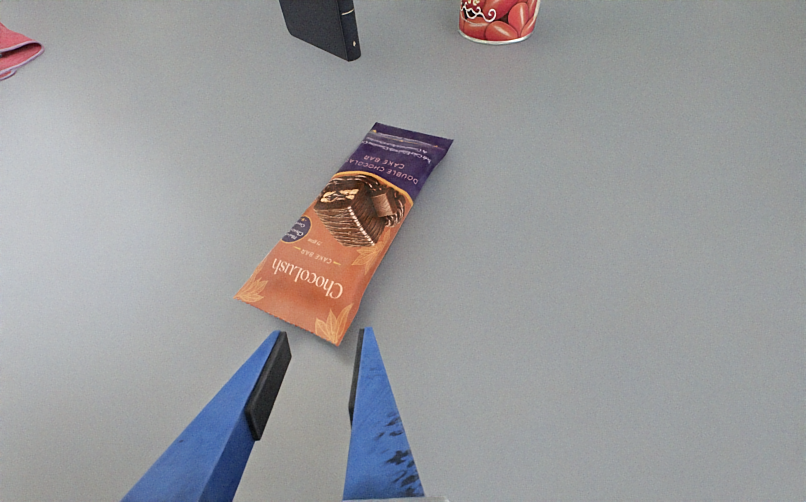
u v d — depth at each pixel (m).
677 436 0.167
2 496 0.168
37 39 0.523
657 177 0.273
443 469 0.165
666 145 0.295
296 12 0.434
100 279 0.244
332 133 0.334
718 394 0.177
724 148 0.289
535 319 0.208
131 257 0.255
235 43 0.473
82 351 0.212
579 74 0.373
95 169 0.321
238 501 0.162
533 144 0.306
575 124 0.320
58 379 0.202
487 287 0.222
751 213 0.246
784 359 0.186
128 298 0.233
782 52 0.376
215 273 0.242
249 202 0.283
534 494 0.157
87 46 0.496
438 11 0.499
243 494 0.163
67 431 0.185
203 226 0.269
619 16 0.454
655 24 0.434
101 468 0.173
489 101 0.351
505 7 0.391
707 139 0.297
